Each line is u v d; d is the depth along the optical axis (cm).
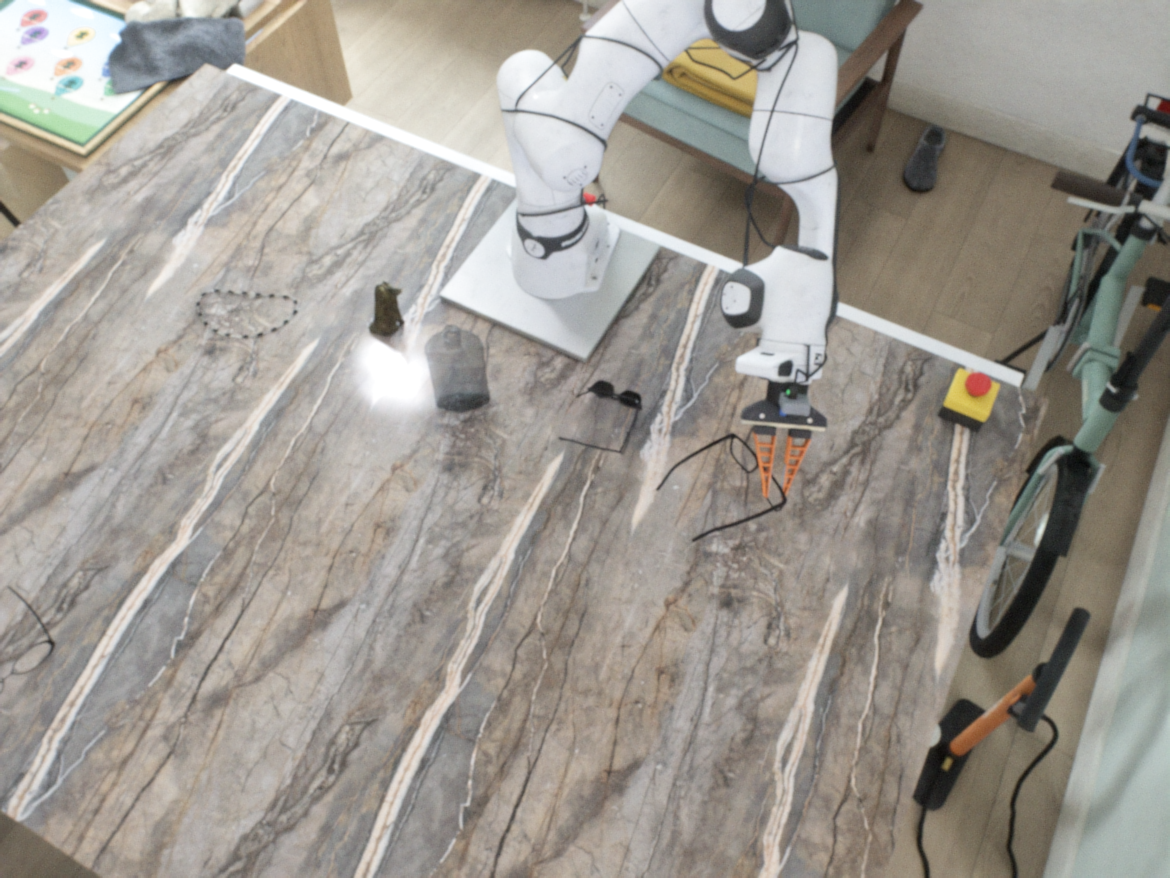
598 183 313.6
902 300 289.0
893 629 144.3
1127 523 250.6
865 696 139.0
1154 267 296.5
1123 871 175.1
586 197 169.7
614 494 155.9
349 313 174.8
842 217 306.5
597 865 127.0
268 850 127.7
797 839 128.9
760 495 156.0
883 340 172.5
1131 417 267.7
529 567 149.1
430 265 180.9
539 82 146.9
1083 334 242.7
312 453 159.4
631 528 152.7
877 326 174.6
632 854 127.7
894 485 157.1
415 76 340.4
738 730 136.3
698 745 135.2
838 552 150.8
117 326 172.9
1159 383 273.8
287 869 126.5
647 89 273.3
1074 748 220.6
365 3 361.8
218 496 155.1
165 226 185.6
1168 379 274.6
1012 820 205.1
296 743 134.9
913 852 208.8
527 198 158.4
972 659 231.2
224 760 133.7
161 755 134.0
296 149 196.9
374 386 166.5
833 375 168.5
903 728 136.6
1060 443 222.2
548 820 129.9
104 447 159.7
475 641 142.8
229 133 199.2
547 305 174.1
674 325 174.0
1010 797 214.9
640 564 149.5
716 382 167.5
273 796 131.2
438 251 182.8
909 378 168.2
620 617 144.9
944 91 320.6
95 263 180.6
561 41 351.1
